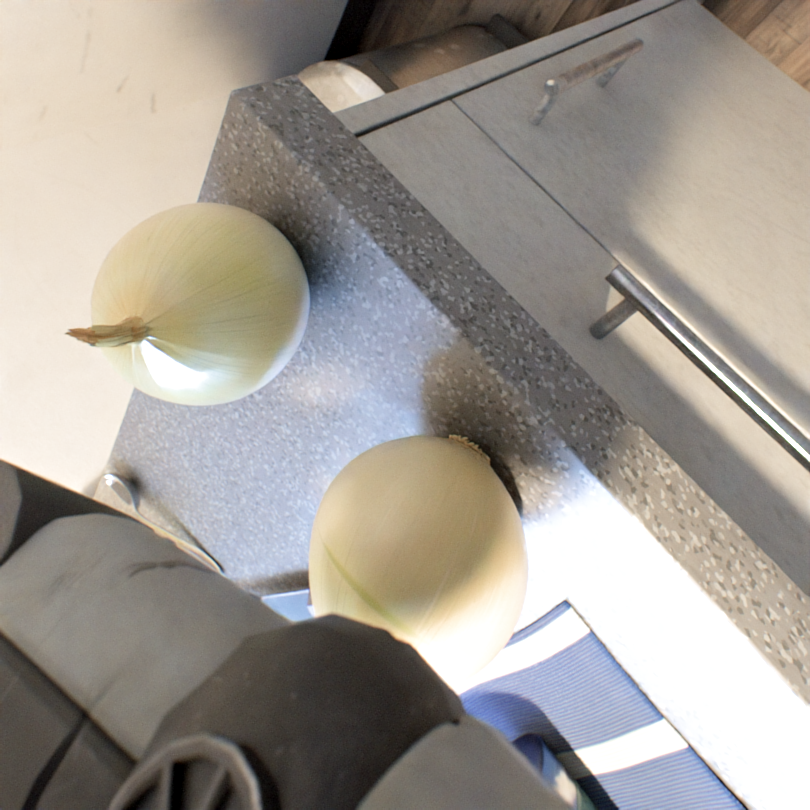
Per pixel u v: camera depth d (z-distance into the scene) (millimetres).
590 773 326
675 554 247
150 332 242
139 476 553
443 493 239
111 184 971
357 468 258
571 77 454
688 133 595
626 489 255
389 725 62
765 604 253
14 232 864
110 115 1026
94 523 92
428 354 282
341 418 343
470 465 258
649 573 255
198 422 449
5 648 76
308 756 58
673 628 259
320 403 349
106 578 82
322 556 242
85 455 744
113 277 254
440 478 244
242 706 62
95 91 967
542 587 297
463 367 272
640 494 257
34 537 89
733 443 362
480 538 233
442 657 225
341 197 280
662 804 302
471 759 60
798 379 429
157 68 1021
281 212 304
